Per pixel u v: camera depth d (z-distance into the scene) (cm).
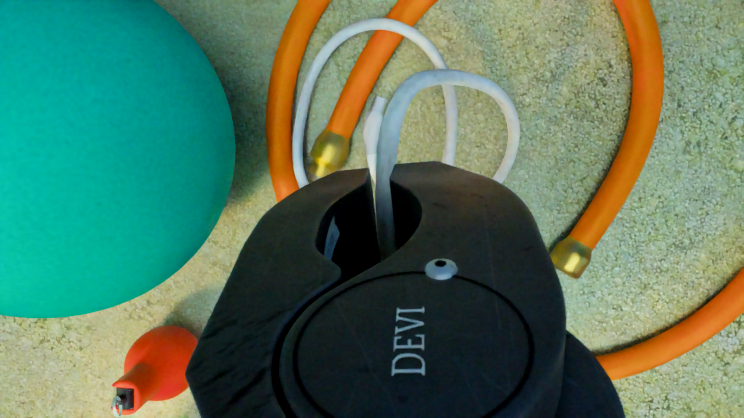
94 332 38.3
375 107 34.1
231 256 36.8
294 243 11.4
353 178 15.8
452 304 8.9
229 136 27.4
